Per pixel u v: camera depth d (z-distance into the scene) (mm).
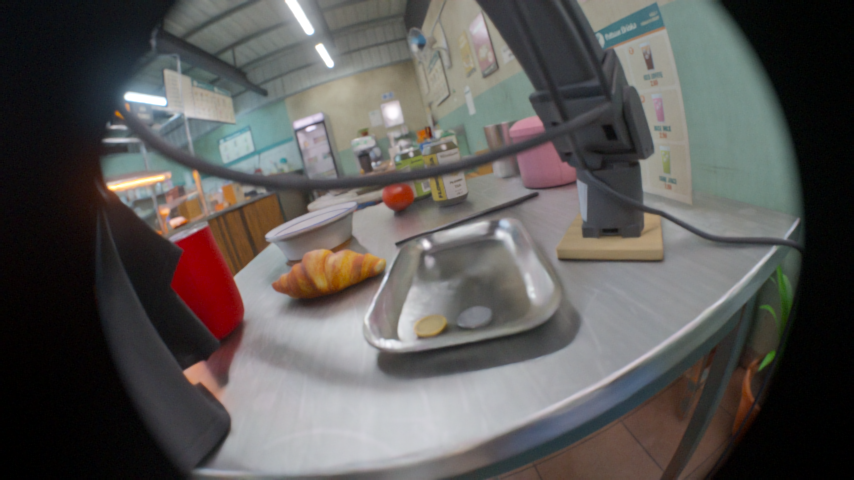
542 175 503
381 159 2332
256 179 86
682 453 310
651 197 336
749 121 501
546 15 145
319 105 5305
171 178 4159
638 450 601
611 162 220
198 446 103
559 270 236
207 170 78
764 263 142
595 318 168
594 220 241
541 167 498
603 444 673
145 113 1332
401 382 159
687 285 161
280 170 4594
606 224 233
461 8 2218
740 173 589
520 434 115
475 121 2976
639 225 220
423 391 149
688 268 177
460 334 165
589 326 163
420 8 3660
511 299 214
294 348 213
